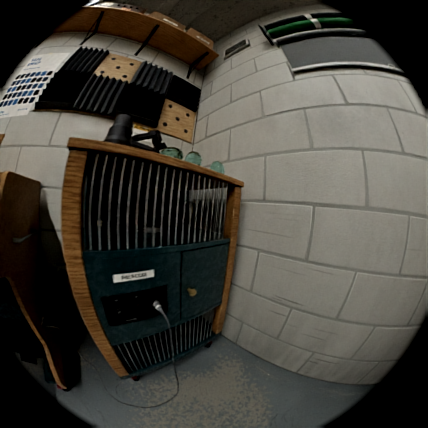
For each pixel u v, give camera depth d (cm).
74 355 21.0
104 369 24.3
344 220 33.4
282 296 48.6
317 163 40.8
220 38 79.7
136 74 54.3
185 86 83.0
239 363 46.1
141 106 64.5
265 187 58.6
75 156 18.5
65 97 28.3
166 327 37.8
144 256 32.8
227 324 69.0
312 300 38.4
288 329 42.6
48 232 39.0
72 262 19.4
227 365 45.2
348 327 22.3
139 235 46.2
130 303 29.4
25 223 20.4
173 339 45.8
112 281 26.6
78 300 19.1
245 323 60.2
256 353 50.8
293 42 28.3
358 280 25.7
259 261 59.0
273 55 43.6
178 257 40.3
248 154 65.0
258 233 60.4
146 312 32.6
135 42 41.7
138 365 30.3
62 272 40.1
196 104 93.1
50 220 40.0
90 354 28.7
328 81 27.0
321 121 36.4
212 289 52.7
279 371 34.7
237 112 69.3
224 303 59.7
